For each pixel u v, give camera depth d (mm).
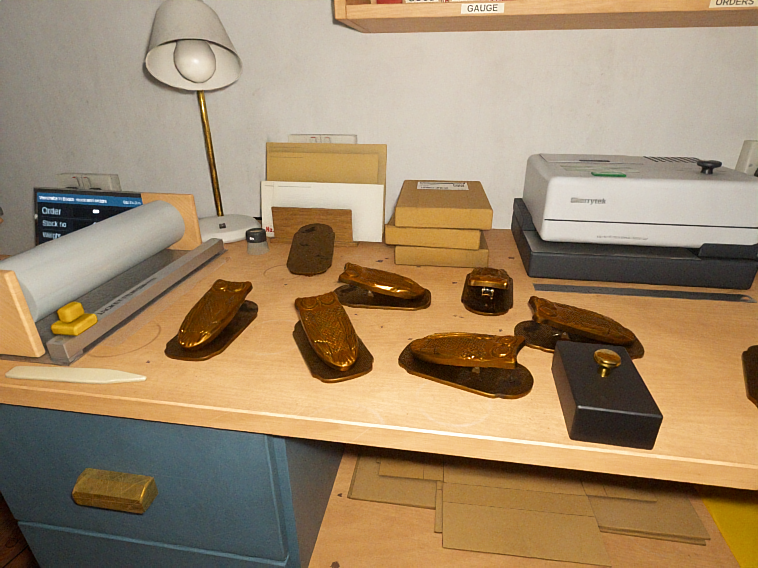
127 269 670
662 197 639
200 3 636
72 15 925
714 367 492
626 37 793
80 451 516
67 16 928
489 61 842
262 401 442
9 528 1281
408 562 613
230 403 439
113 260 626
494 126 889
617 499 691
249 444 467
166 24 610
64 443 514
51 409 493
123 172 1058
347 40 865
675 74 805
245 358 511
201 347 517
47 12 930
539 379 473
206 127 879
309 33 870
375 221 843
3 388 469
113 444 501
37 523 600
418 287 643
